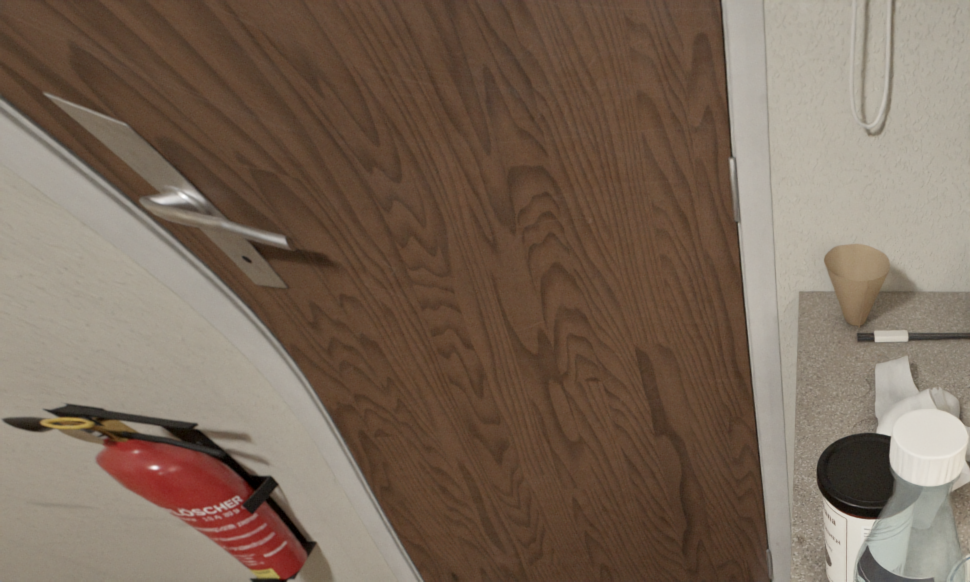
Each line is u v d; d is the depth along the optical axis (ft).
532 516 4.792
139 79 2.982
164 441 3.840
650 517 4.830
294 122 2.961
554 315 3.679
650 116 2.955
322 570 5.052
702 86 2.872
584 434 4.283
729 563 5.212
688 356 3.899
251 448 4.162
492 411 4.125
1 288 3.588
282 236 3.113
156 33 2.883
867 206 3.265
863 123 2.897
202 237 3.327
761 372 3.935
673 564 5.204
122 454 3.849
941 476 1.252
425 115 2.891
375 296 3.498
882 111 2.890
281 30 2.788
